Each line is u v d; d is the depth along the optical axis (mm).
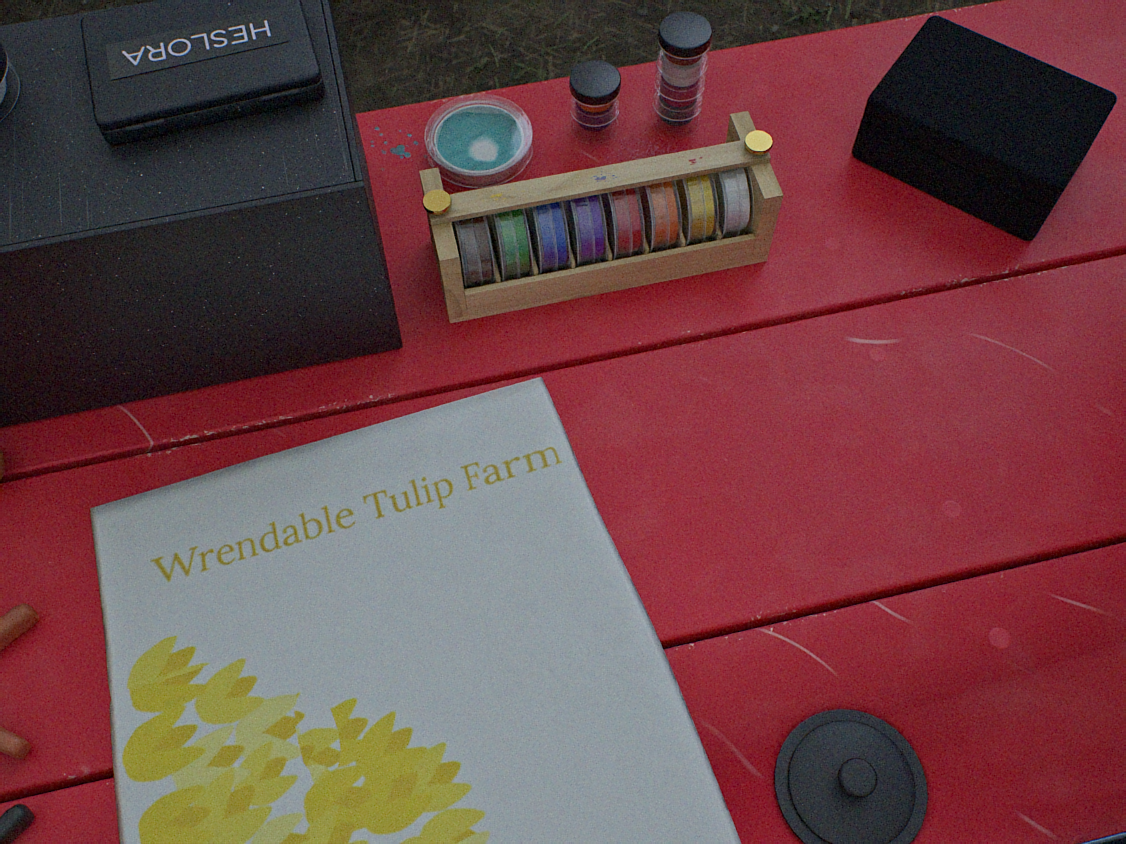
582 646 581
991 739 558
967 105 688
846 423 643
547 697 569
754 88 765
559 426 642
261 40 562
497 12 1852
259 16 570
